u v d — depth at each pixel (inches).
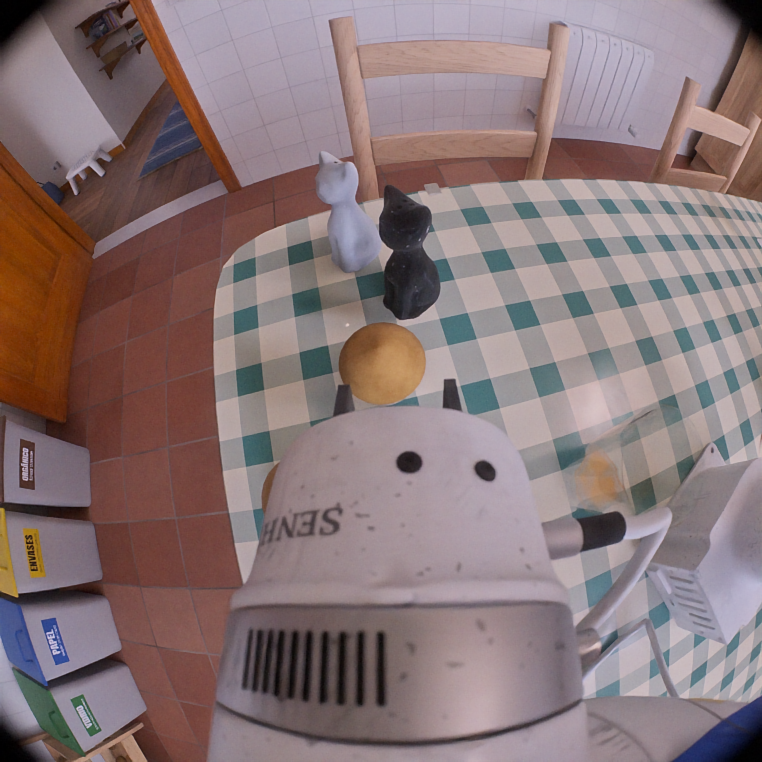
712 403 9.35
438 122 51.15
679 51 25.20
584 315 10.84
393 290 10.34
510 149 19.71
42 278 39.97
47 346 41.34
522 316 11.00
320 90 40.99
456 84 43.18
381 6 27.69
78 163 63.43
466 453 3.04
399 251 8.73
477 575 2.08
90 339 49.05
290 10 25.80
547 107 15.98
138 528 38.18
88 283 53.99
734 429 8.89
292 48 32.32
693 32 18.34
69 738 10.91
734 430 8.88
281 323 11.63
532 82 42.25
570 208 12.41
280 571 2.34
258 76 35.45
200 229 53.47
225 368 11.30
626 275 11.24
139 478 40.41
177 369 44.94
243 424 10.64
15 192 28.75
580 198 12.60
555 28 10.43
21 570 20.71
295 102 42.07
